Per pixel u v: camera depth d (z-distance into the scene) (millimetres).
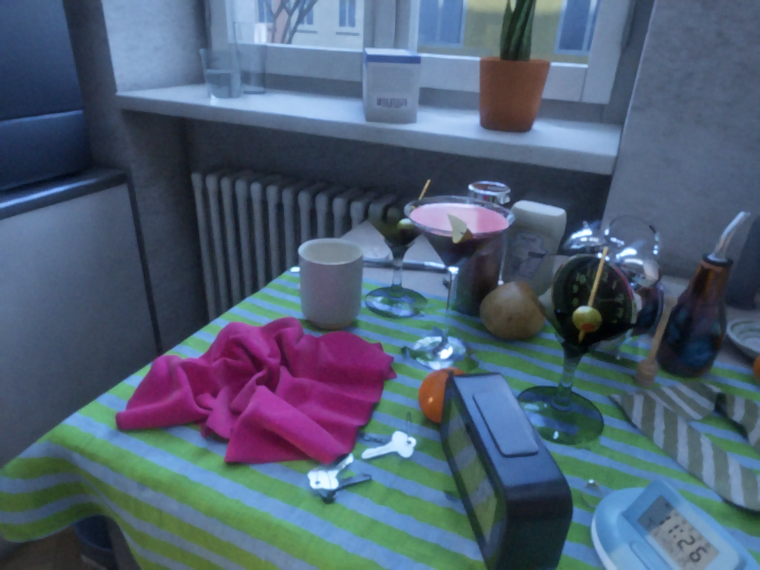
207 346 621
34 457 491
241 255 1411
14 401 1162
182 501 430
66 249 1196
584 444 493
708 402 548
